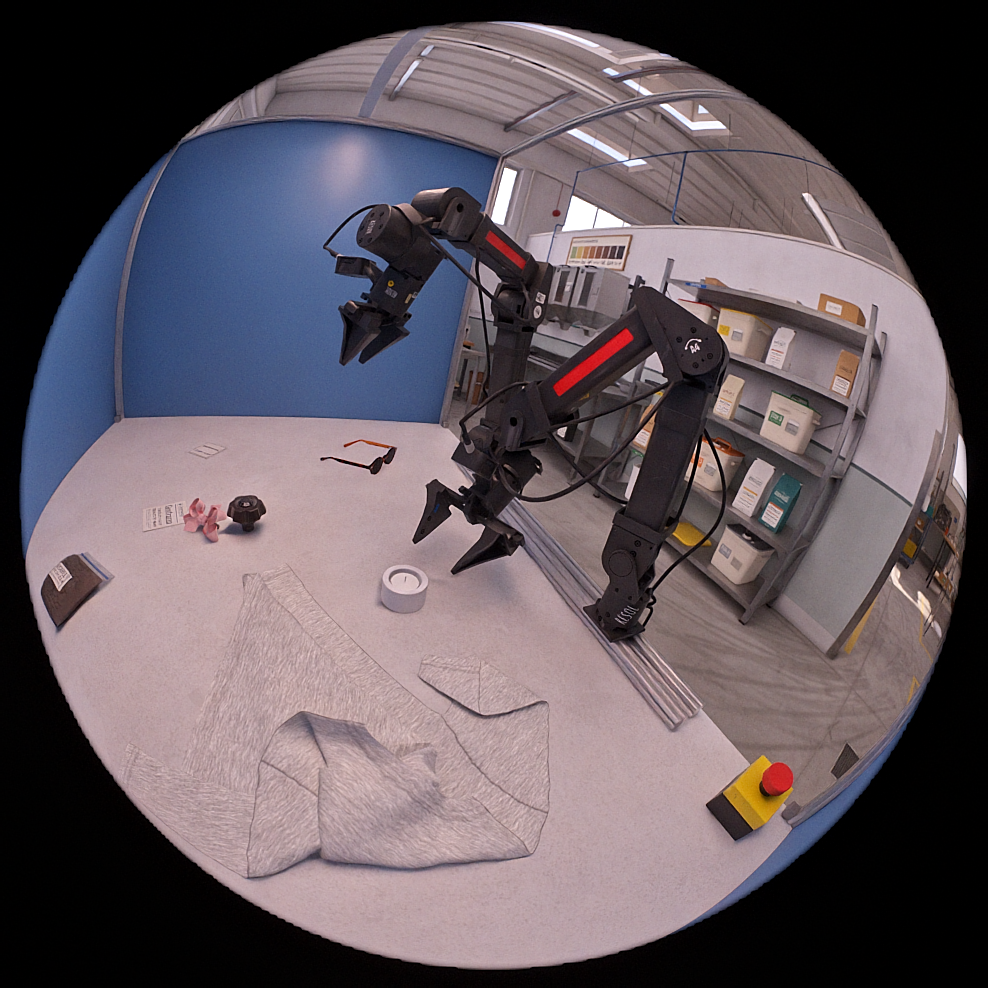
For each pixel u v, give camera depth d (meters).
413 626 0.461
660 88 2.039
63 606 0.237
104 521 0.422
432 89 2.602
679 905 0.168
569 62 1.652
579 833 0.259
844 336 1.413
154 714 0.236
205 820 0.170
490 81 2.353
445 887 0.196
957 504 3.215
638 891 0.196
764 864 0.177
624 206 4.651
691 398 0.371
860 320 1.215
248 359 0.869
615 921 0.164
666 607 1.832
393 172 0.770
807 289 1.654
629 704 0.412
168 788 0.175
